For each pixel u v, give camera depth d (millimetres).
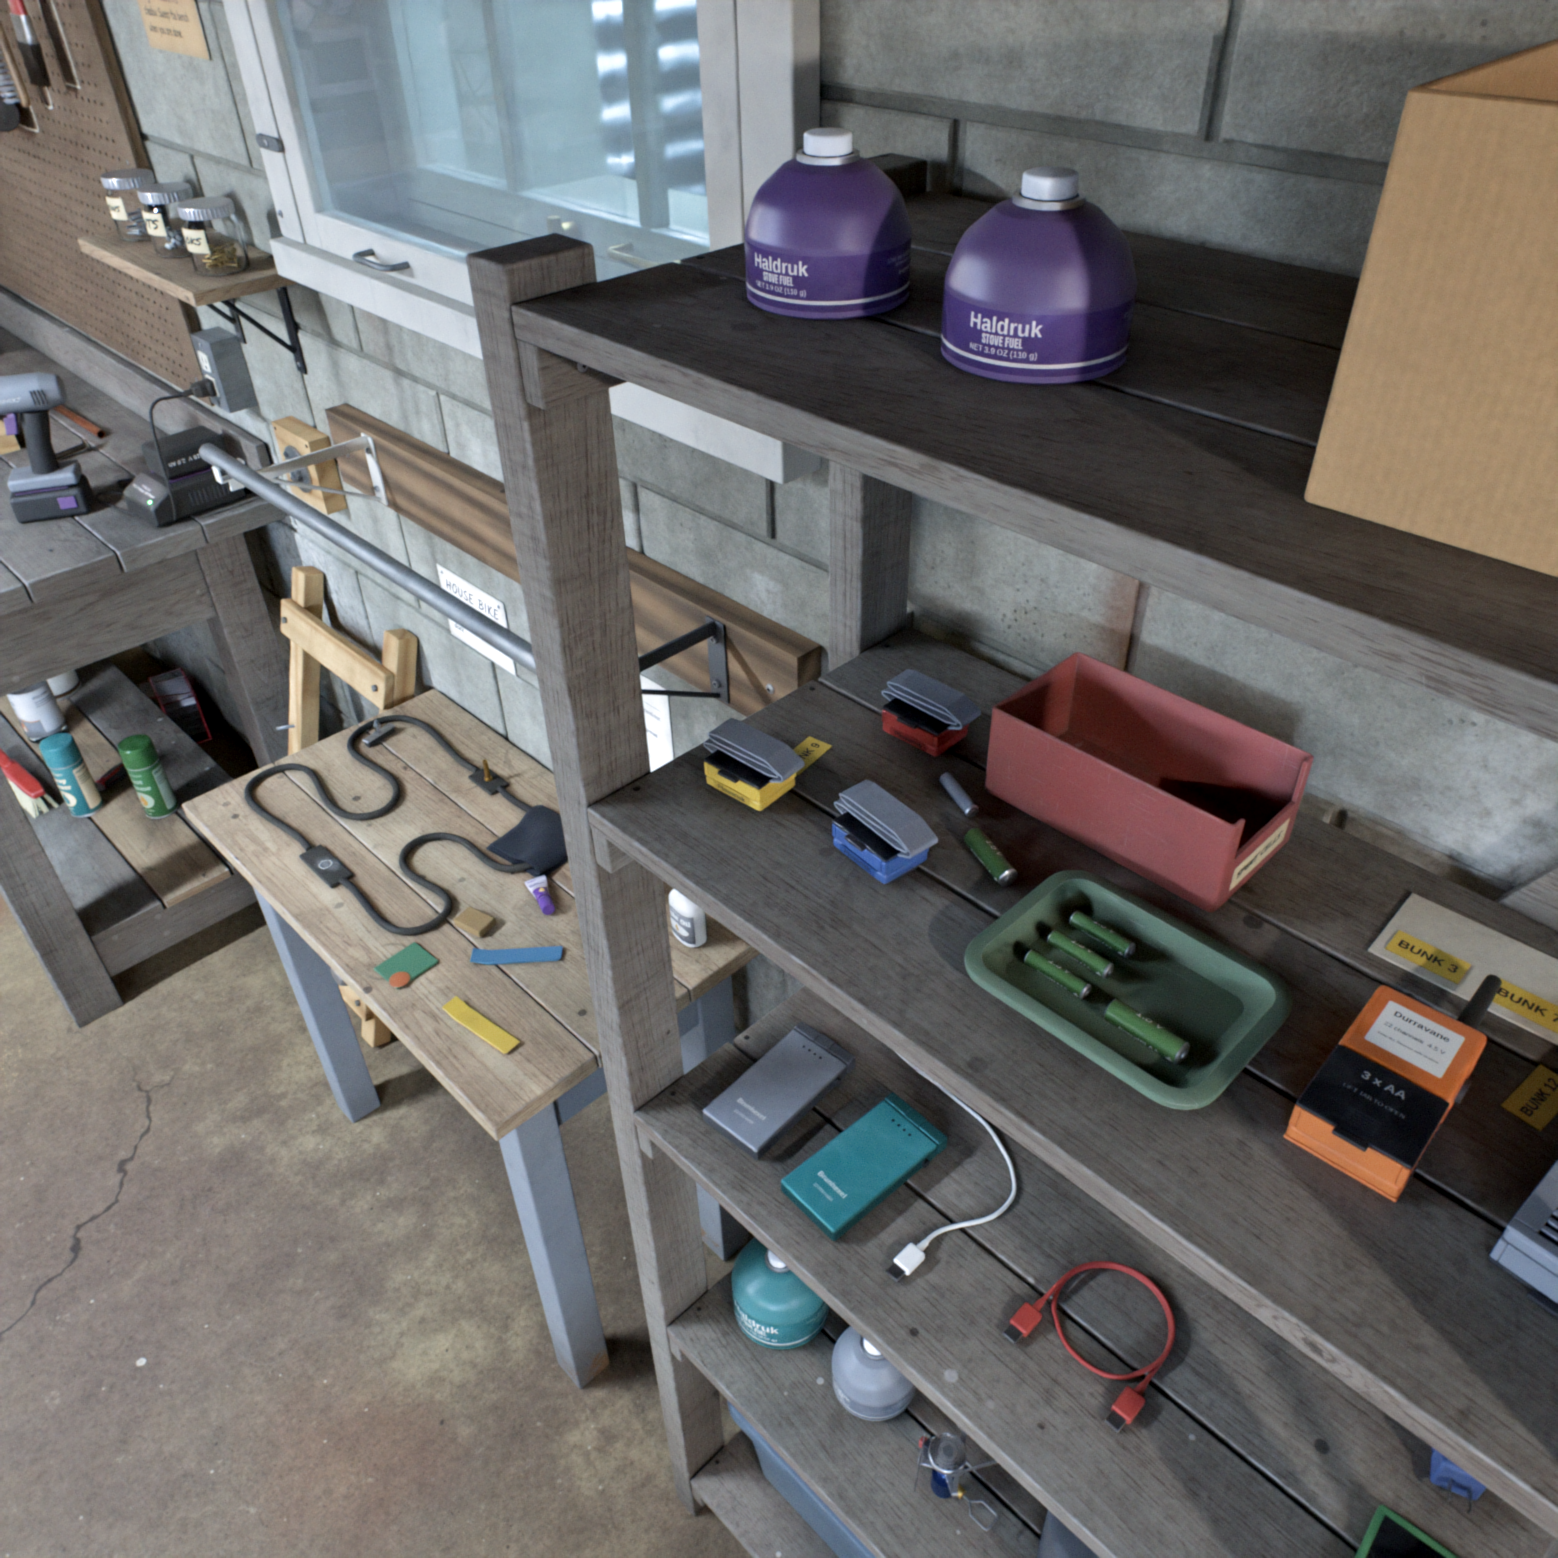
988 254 553
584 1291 1685
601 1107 2195
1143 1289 980
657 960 1049
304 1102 2212
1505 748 783
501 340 702
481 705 1919
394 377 1642
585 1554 1627
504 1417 1768
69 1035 2344
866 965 772
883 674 1036
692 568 1341
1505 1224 625
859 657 1058
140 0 1676
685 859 854
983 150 860
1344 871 835
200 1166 2109
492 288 685
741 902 819
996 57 821
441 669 1968
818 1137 1097
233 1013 2382
